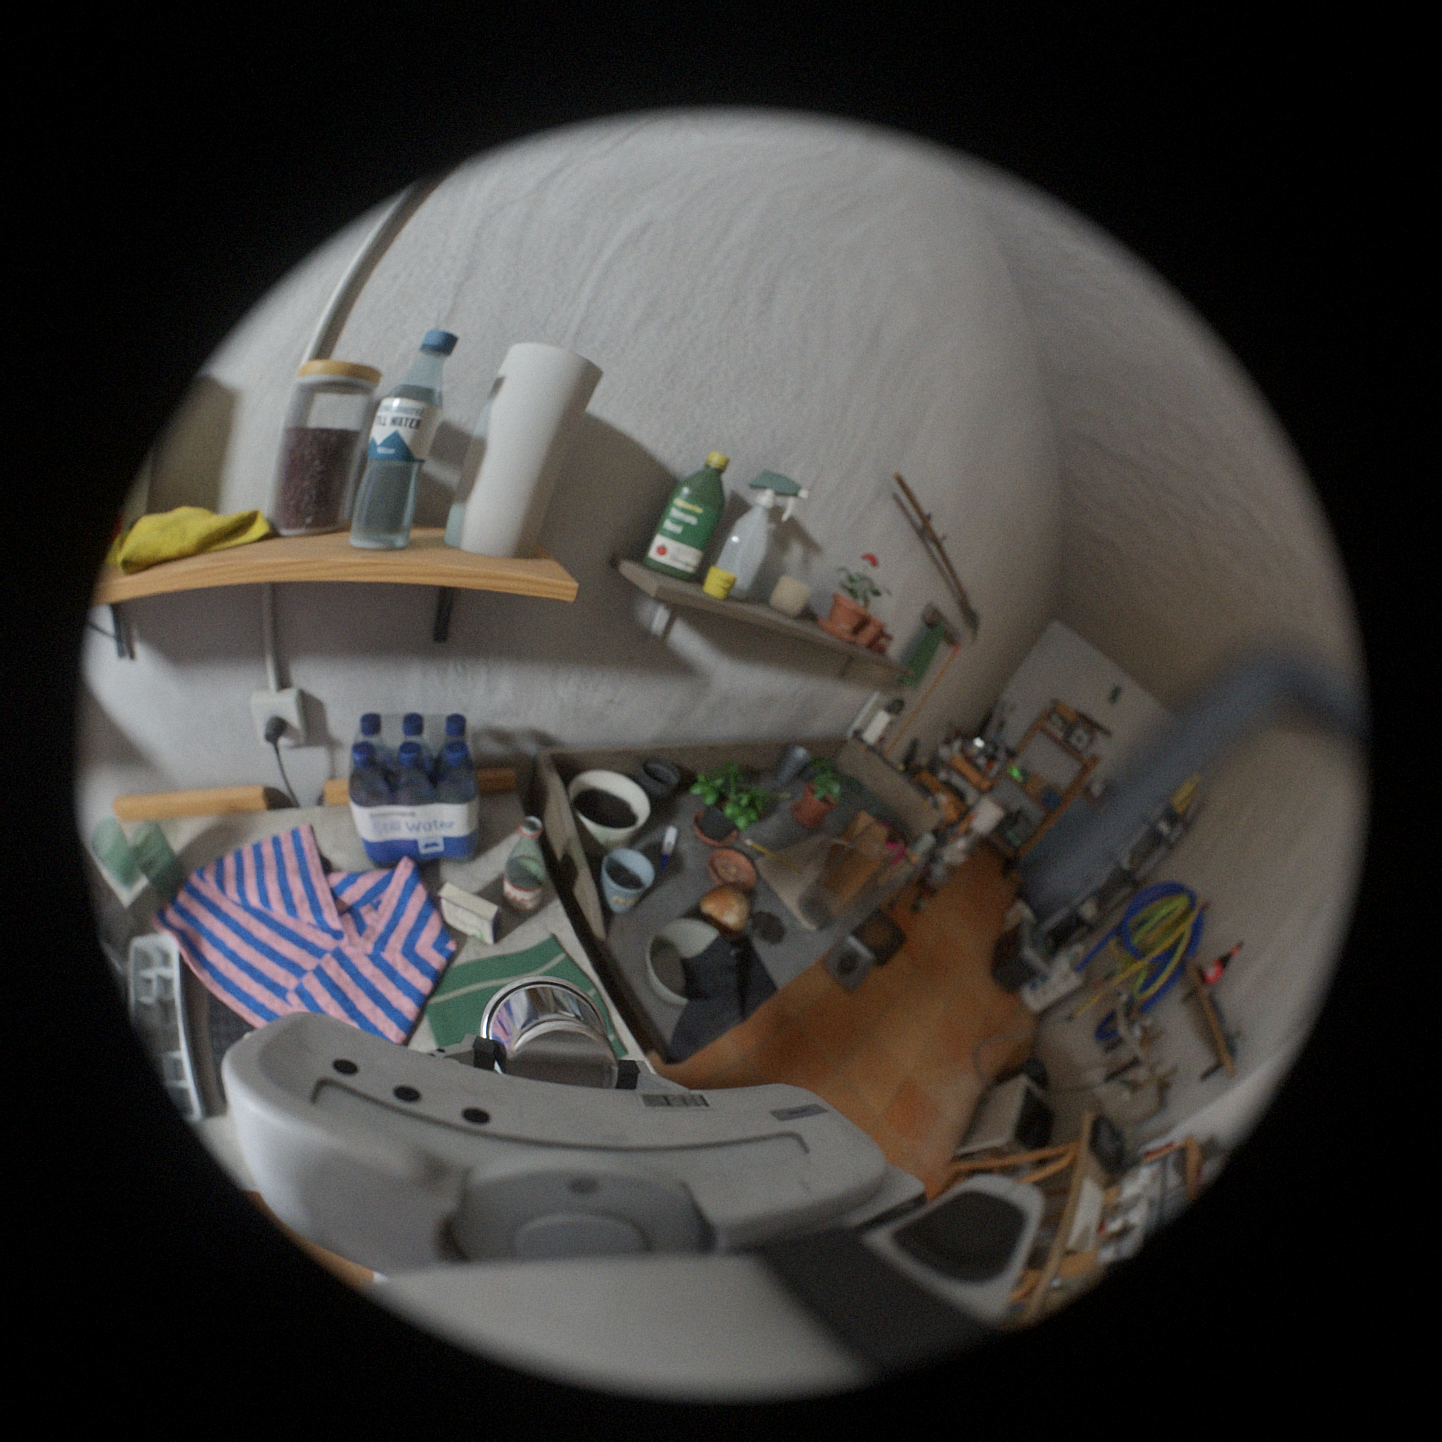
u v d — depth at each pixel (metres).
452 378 0.235
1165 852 1.667
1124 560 1.353
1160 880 1.579
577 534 0.496
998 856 3.987
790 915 0.793
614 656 0.692
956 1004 1.778
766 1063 1.201
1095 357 0.373
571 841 0.596
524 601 0.516
